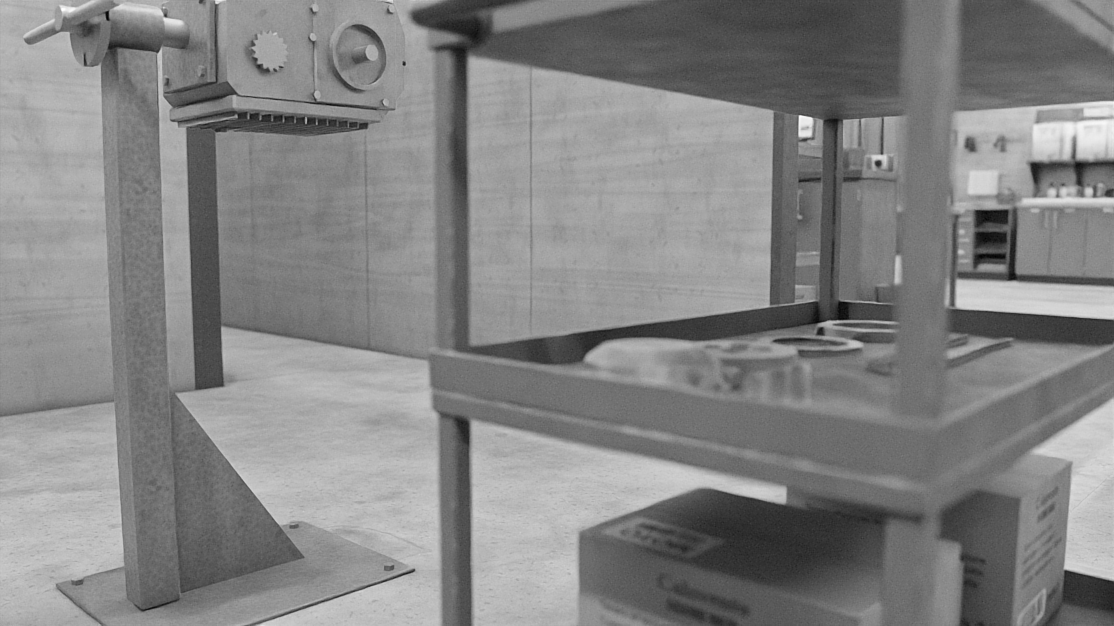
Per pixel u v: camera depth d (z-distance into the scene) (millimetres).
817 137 20058
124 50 1426
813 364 1008
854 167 4956
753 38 784
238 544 1668
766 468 626
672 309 3367
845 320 1423
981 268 10610
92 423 2975
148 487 1506
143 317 1482
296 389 3613
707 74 979
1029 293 8648
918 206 545
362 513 2075
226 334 5376
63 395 3212
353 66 1631
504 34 773
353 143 4665
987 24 713
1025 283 10114
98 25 1371
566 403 751
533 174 3803
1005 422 648
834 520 938
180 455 1576
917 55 538
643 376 801
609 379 717
